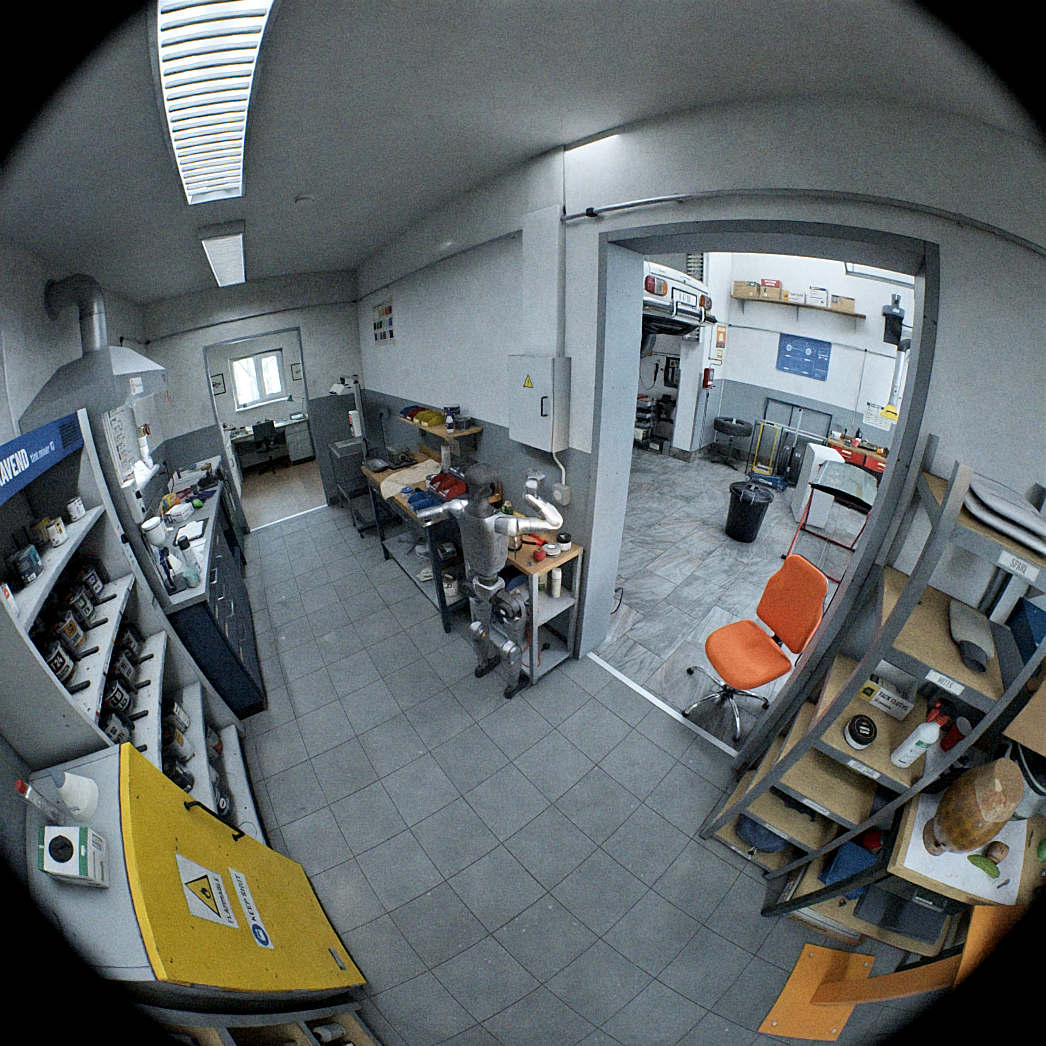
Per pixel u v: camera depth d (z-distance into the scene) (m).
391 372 3.117
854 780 0.694
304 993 0.262
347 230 1.965
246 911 0.377
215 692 1.318
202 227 1.096
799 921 0.597
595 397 1.474
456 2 0.281
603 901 0.920
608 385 1.450
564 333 1.489
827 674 0.886
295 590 2.648
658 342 5.487
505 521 1.420
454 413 2.197
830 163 0.503
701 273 4.139
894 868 0.309
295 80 0.417
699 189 0.836
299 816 1.130
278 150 0.757
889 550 0.739
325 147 0.857
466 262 1.834
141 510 0.989
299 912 0.588
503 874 1.043
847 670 0.845
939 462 0.587
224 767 1.125
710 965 0.567
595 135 0.981
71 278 0.538
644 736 1.655
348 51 0.376
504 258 1.604
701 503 4.127
